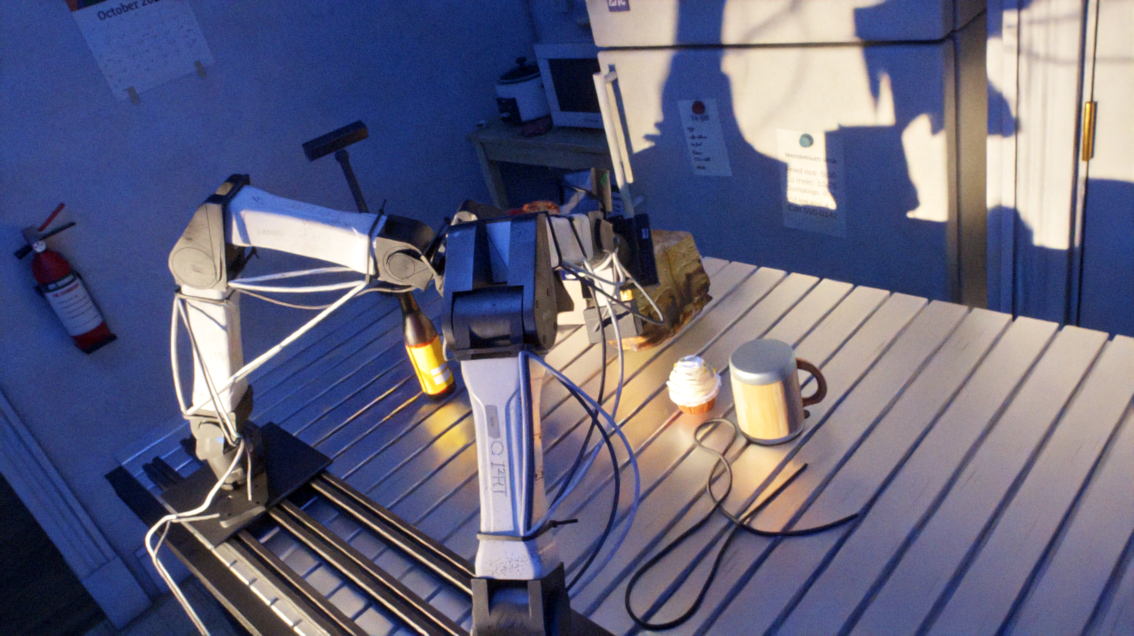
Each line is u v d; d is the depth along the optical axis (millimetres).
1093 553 855
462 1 2836
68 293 2085
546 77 2578
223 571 1162
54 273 2055
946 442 1032
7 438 2127
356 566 1065
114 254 2231
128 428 2345
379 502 1201
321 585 1088
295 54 2469
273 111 2456
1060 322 1420
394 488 1219
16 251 2027
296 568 1127
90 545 2320
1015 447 999
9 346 2103
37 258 2047
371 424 1374
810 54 1532
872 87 1483
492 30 2946
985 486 961
